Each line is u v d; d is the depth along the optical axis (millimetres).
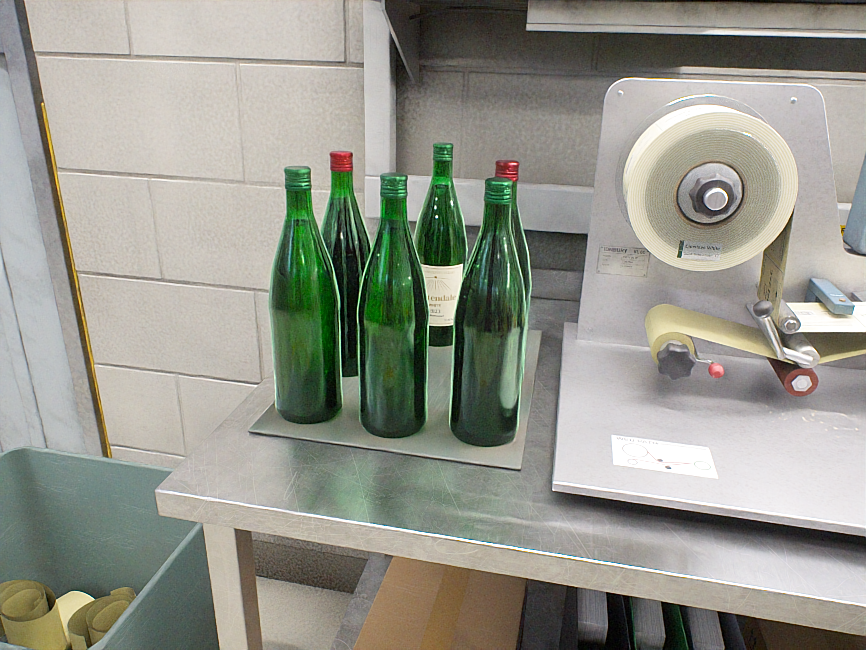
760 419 831
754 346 866
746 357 1001
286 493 710
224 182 1373
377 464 764
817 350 862
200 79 1302
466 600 1178
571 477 706
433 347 1060
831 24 877
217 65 1285
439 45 1188
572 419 818
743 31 900
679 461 739
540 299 1293
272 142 1320
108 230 1474
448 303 1034
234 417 852
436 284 1019
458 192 1228
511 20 1149
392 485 728
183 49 1287
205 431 1633
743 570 622
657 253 822
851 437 797
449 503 702
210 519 708
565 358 982
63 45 1334
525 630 1368
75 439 1802
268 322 1478
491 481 740
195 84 1308
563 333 1076
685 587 616
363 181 1311
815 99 856
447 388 933
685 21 910
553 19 942
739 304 974
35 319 1676
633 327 1020
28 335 1700
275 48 1250
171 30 1278
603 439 777
